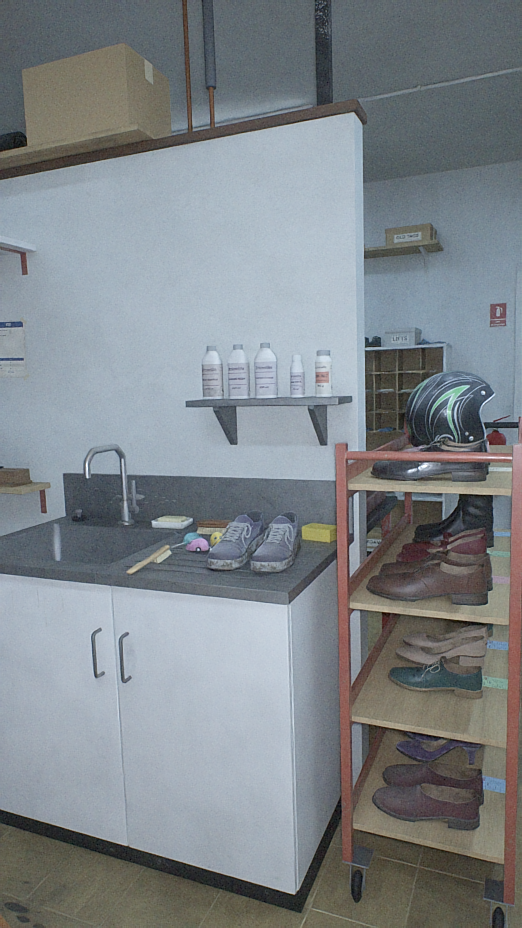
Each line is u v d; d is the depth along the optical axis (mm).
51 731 1806
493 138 3871
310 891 1716
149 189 2099
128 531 2133
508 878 1518
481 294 4488
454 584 1559
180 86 3058
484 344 4526
